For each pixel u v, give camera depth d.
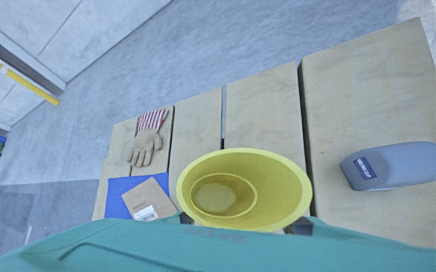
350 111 0.235
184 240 0.060
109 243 0.067
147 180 0.420
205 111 0.376
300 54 0.918
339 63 0.255
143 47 1.879
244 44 1.136
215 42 1.289
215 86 1.190
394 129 0.207
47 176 2.592
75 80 2.912
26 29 2.170
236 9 1.248
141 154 0.444
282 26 1.014
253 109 0.314
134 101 1.725
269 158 0.088
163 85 1.521
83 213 1.769
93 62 2.617
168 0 1.761
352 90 0.239
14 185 3.523
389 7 0.751
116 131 0.564
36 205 2.566
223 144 0.368
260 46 1.065
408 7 0.715
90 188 1.808
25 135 4.011
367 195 0.207
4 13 1.996
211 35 1.330
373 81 0.228
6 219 3.273
